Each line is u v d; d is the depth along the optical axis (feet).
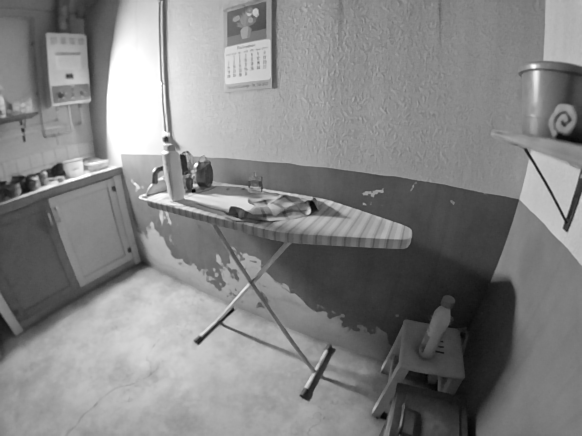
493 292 2.579
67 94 4.722
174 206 3.191
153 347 4.253
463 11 1.888
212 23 3.271
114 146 5.707
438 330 2.450
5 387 2.693
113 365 3.733
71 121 5.238
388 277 3.482
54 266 4.616
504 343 1.912
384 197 3.120
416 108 2.556
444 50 2.163
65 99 4.716
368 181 3.147
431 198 2.835
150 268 6.699
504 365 1.757
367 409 3.243
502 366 1.787
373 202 3.214
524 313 1.711
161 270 6.586
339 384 3.698
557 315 1.228
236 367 4.014
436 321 2.457
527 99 1.188
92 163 5.523
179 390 3.496
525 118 1.254
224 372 3.904
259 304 5.030
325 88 2.956
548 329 1.287
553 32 1.397
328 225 2.636
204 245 5.178
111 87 5.003
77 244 5.108
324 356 4.161
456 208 2.722
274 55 3.073
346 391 3.568
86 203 5.182
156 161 5.010
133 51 4.257
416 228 3.053
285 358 4.220
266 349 4.404
